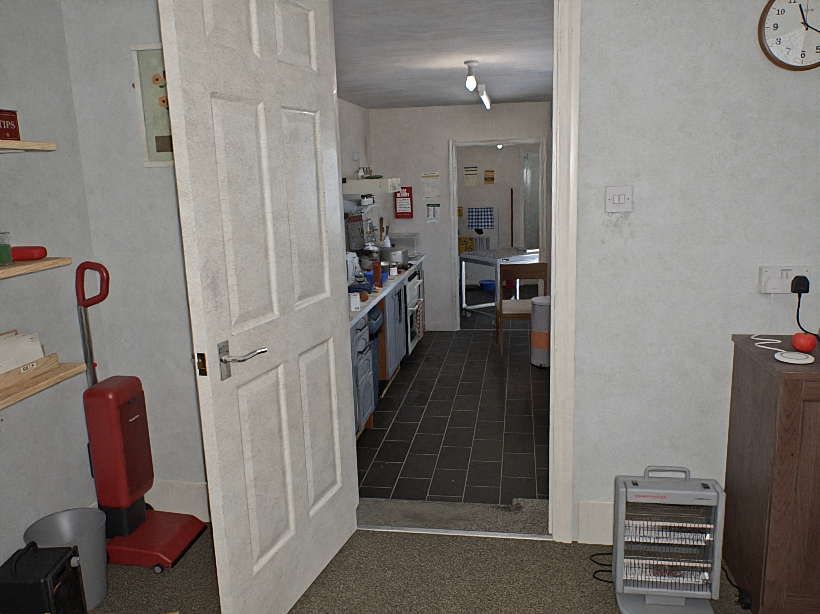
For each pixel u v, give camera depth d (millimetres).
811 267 2121
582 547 2400
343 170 6085
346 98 6005
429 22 3059
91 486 2507
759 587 1951
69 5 2336
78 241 2433
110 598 2198
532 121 6866
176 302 2505
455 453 4213
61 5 2340
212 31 1635
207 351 1655
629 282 2222
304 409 2150
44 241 2259
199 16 1577
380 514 2681
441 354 6505
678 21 2037
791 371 1773
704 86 2063
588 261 2229
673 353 2246
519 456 4137
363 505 2758
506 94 6141
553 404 2395
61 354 2343
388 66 4261
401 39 3410
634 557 1992
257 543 1915
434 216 7231
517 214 10024
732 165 2096
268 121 1872
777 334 2179
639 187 2155
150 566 2344
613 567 2084
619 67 2091
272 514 1983
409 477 3903
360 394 4226
